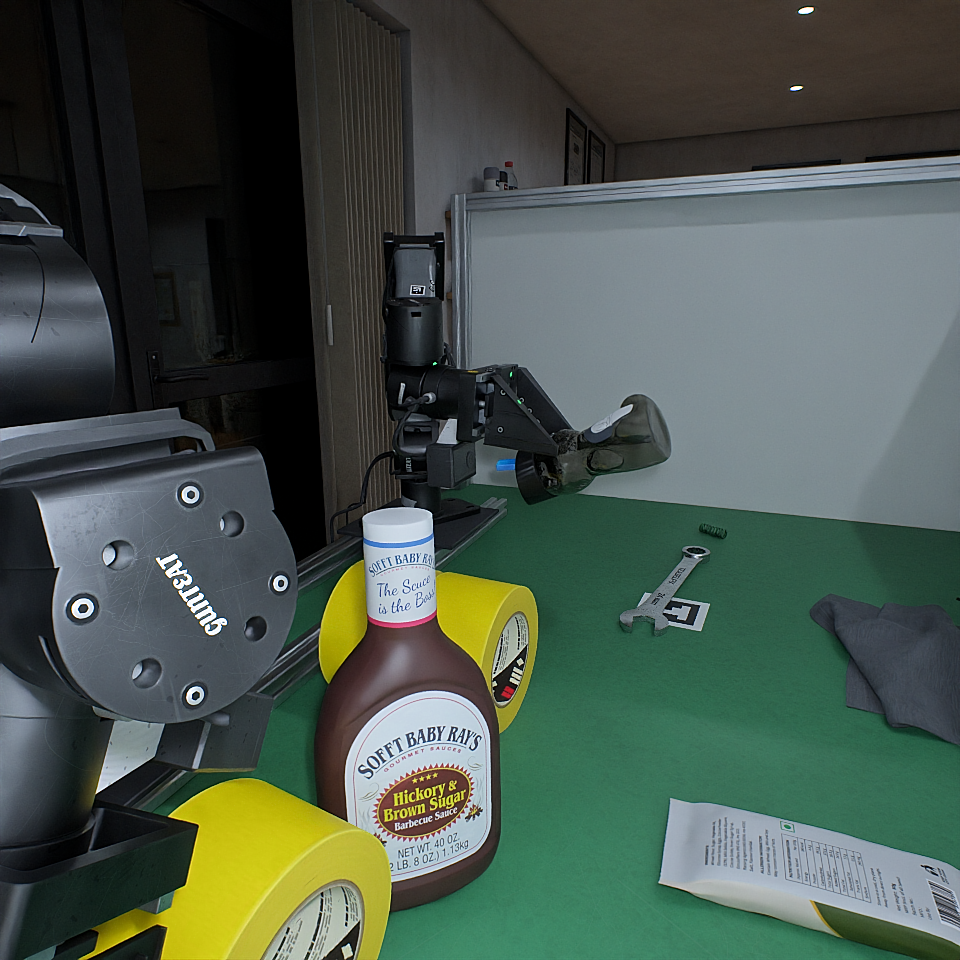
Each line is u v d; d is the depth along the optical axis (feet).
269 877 0.901
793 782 1.660
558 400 4.159
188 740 0.838
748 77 11.660
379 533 1.185
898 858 1.332
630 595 2.745
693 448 3.914
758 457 3.789
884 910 1.218
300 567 2.822
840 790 1.632
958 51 10.527
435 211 8.081
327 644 1.863
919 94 12.657
